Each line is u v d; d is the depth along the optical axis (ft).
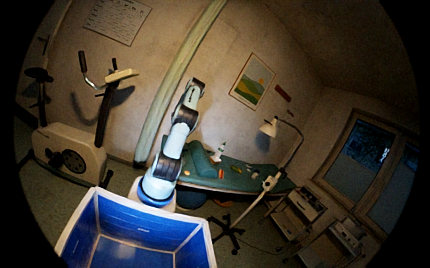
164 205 1.757
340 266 1.977
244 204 6.051
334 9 2.048
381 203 2.241
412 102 1.520
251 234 4.241
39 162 1.500
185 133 1.820
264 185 3.210
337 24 2.441
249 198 6.790
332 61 4.152
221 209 4.996
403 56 1.081
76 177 2.131
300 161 6.362
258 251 3.485
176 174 1.681
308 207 3.738
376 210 2.311
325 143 5.463
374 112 3.520
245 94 4.839
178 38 3.423
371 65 2.556
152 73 3.596
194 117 1.859
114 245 1.475
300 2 2.651
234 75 4.465
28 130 1.766
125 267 1.215
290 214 5.471
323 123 5.898
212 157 4.406
